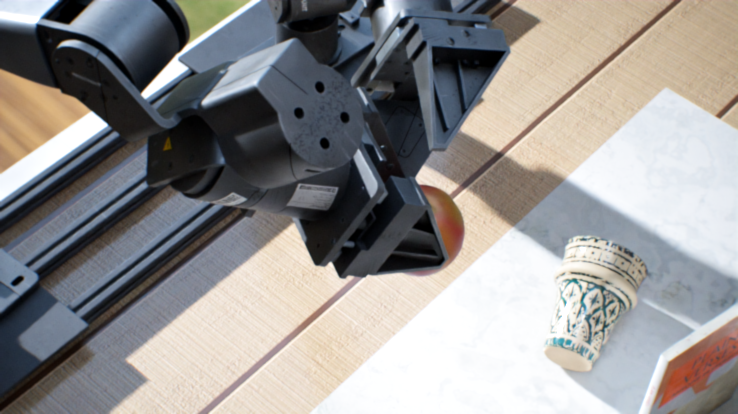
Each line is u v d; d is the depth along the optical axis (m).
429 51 0.990
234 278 1.360
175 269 1.364
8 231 1.383
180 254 1.375
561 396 1.293
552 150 1.480
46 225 1.390
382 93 1.484
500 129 1.495
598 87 1.539
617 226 1.419
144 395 1.275
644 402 1.168
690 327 1.347
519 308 1.352
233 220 1.404
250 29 1.534
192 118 0.844
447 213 0.974
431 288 1.363
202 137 0.832
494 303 1.354
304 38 1.449
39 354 1.267
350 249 0.902
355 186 0.882
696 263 1.394
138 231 1.390
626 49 1.578
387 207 0.888
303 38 1.449
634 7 1.621
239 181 0.845
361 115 0.809
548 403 1.288
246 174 0.811
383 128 0.953
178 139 0.852
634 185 1.454
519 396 1.291
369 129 0.948
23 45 0.830
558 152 1.478
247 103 0.778
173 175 0.850
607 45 1.580
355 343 1.320
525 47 1.573
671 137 1.497
